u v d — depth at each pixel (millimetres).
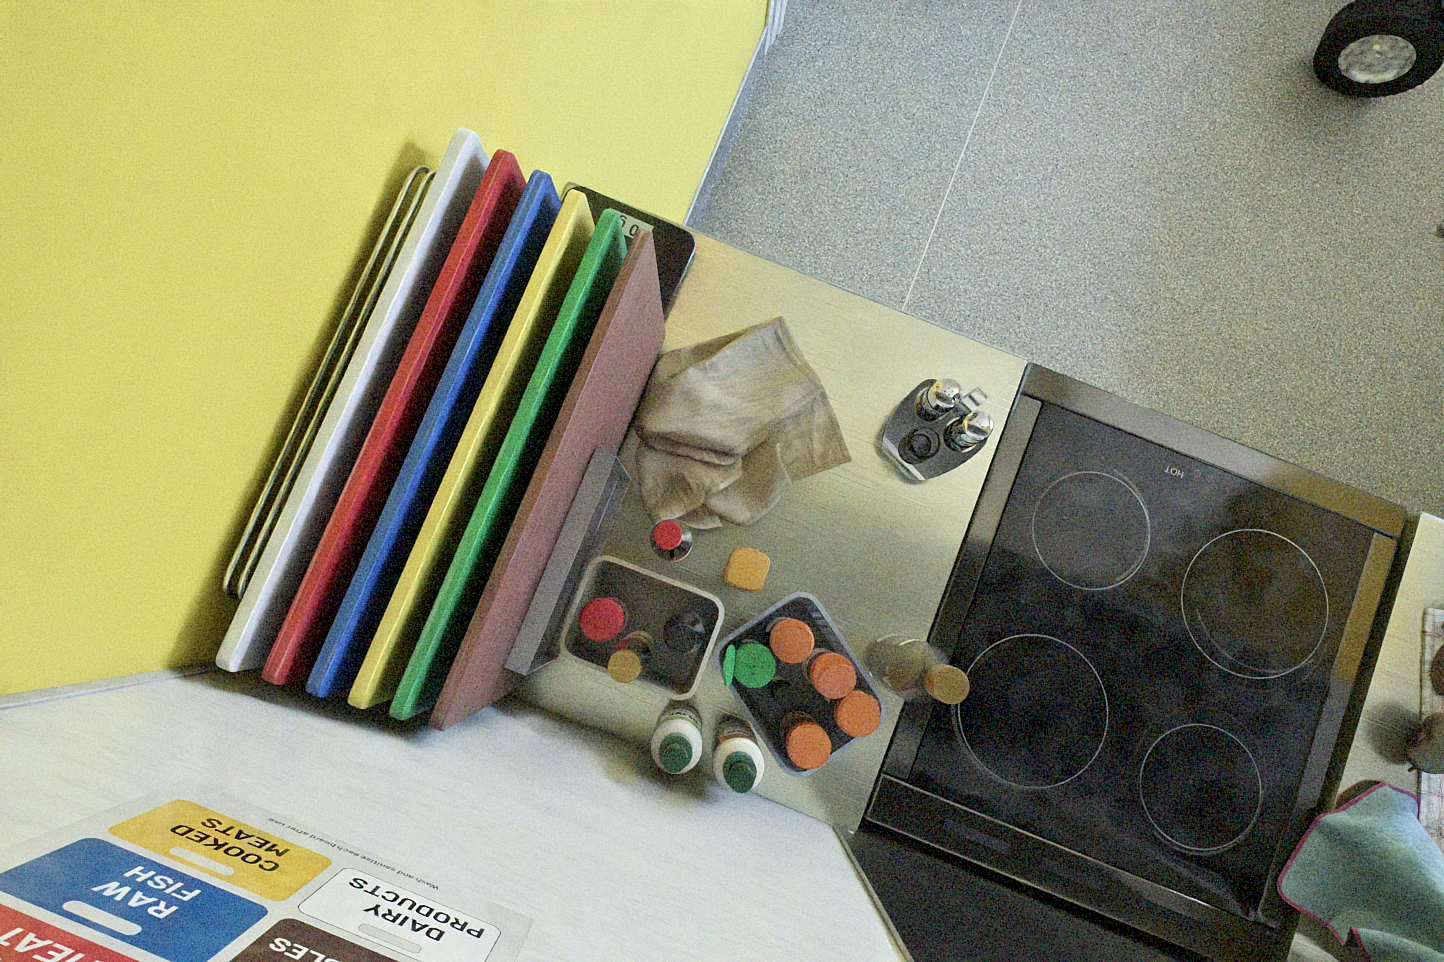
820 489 977
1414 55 1840
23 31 329
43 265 376
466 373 646
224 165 460
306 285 576
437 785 580
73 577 468
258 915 349
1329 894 935
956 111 1996
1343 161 1998
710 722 947
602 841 599
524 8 732
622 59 1037
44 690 476
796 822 887
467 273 647
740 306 999
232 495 587
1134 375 1934
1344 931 901
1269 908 945
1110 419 1001
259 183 492
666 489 965
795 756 833
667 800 774
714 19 1419
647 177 1389
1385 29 1810
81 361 417
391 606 624
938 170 1979
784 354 991
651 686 891
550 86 853
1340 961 922
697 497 951
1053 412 1002
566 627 896
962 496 979
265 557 590
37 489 421
